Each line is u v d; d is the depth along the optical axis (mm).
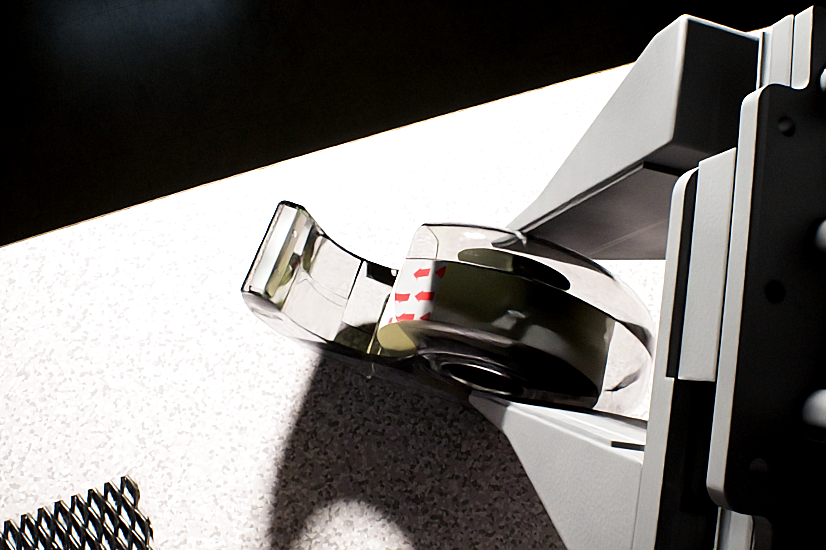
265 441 202
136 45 1306
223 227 223
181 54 1310
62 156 1211
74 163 1209
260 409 205
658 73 109
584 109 255
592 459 107
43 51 1278
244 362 209
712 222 91
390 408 209
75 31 1301
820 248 82
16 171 1191
